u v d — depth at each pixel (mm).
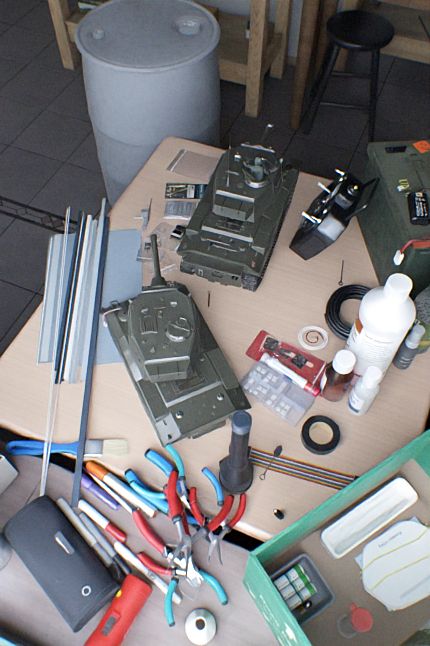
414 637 787
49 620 818
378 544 866
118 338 1045
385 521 869
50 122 2675
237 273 1053
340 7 3327
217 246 1079
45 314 1123
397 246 1061
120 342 1040
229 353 1080
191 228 1104
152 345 962
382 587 832
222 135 2632
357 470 950
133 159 1942
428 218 1003
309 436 964
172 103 1771
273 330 1112
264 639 806
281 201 1156
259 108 2691
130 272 1188
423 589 831
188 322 983
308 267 1205
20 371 1053
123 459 957
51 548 822
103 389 1033
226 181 1094
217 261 1070
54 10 2681
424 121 2708
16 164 2501
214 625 798
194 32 1791
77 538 844
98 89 1783
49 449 953
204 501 918
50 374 1050
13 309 2048
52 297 1146
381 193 1120
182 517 830
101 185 2429
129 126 1829
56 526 842
